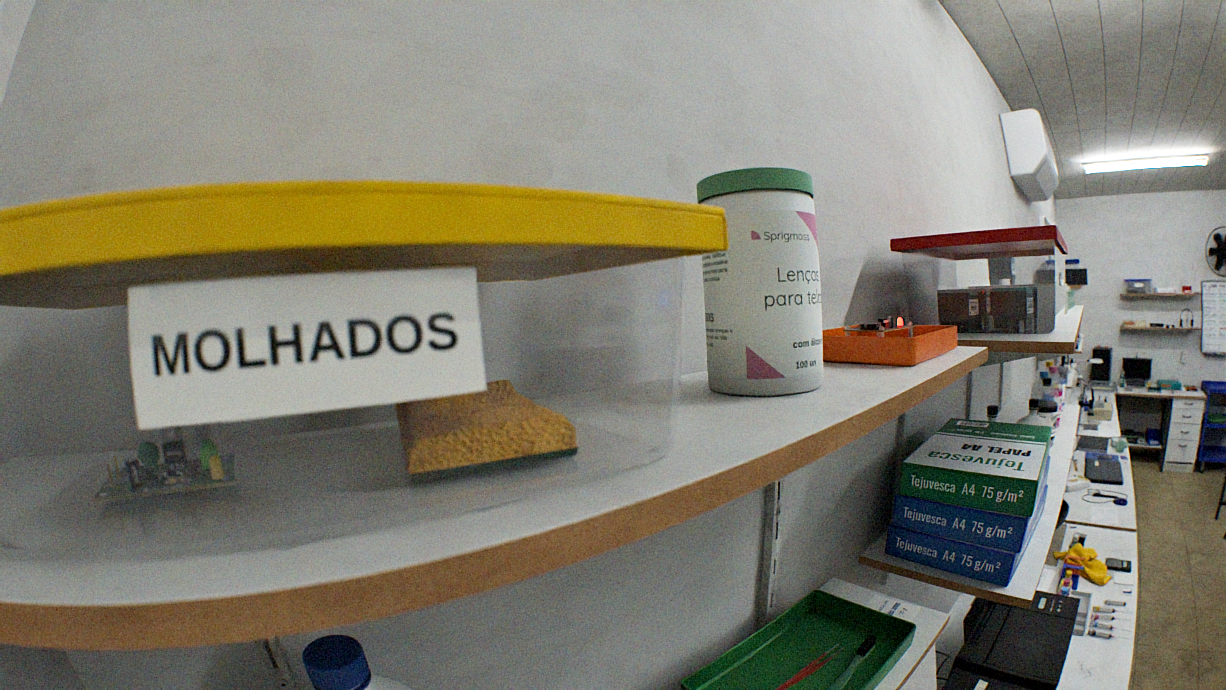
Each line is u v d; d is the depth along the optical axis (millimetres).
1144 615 1178
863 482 656
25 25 113
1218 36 482
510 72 337
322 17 254
